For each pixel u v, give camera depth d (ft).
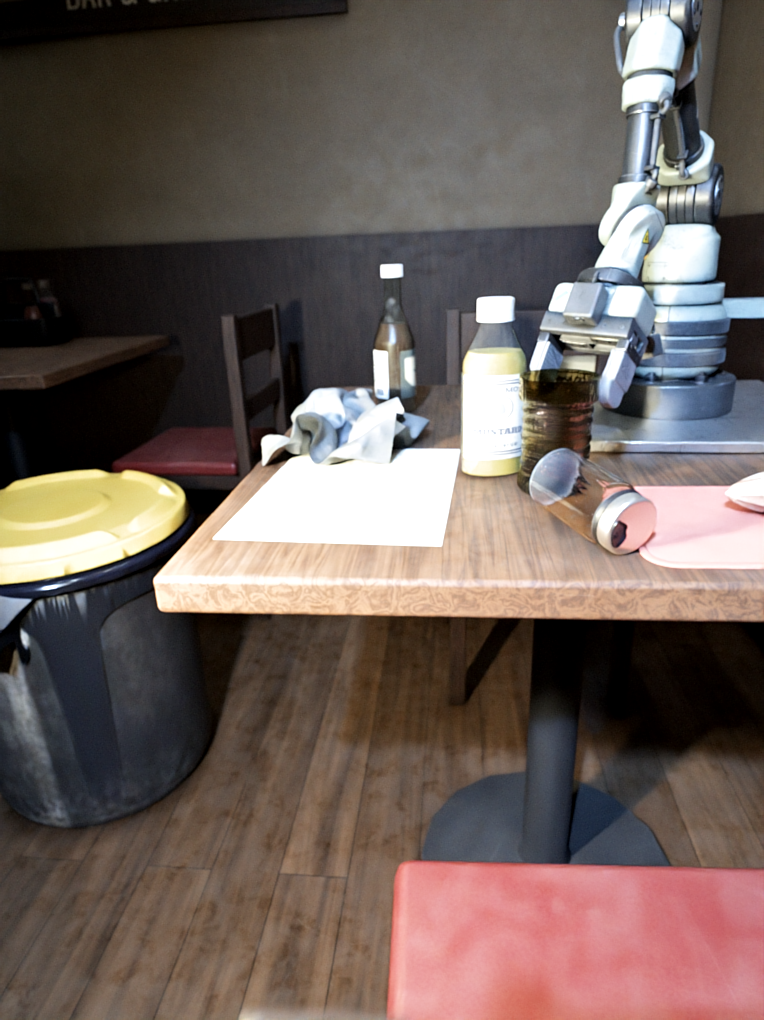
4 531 3.748
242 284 7.964
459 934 1.763
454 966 1.684
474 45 6.889
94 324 8.321
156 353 8.380
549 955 1.701
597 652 5.691
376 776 4.449
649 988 1.614
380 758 4.606
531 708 3.346
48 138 7.625
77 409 8.764
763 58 5.677
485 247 7.547
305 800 4.277
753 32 5.864
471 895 1.869
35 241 8.068
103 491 4.333
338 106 7.219
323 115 7.265
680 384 2.903
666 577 1.674
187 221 7.811
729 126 6.396
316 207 7.616
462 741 4.732
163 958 3.339
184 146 7.516
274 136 7.389
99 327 8.329
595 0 6.645
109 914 3.576
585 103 6.981
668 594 1.655
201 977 3.243
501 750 4.632
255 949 3.366
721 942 1.713
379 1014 3.054
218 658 5.829
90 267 8.067
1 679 3.669
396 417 2.659
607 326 2.135
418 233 7.563
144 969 3.289
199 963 3.308
